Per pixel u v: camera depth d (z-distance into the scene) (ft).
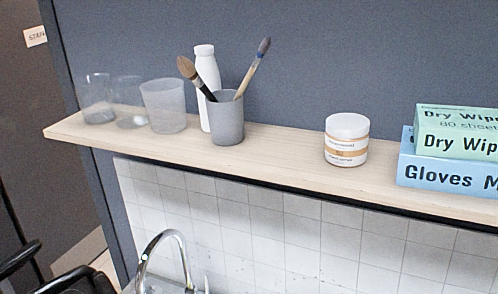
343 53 2.603
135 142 2.851
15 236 7.026
